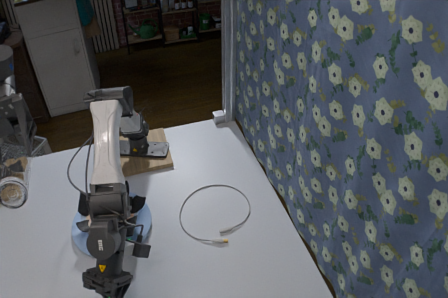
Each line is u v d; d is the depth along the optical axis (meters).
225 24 1.001
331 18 0.545
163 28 3.641
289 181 0.915
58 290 0.754
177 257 0.842
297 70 0.728
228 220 0.931
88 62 2.506
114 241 0.580
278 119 0.878
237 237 0.888
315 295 0.755
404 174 0.461
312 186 0.765
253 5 0.861
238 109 1.235
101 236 0.578
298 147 0.811
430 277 0.424
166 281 0.789
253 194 1.002
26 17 2.097
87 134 2.517
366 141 0.538
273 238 0.884
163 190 1.015
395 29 0.411
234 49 1.070
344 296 0.702
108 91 0.754
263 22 0.826
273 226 0.914
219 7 3.775
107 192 0.647
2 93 0.595
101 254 0.576
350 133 0.587
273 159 0.974
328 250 0.747
